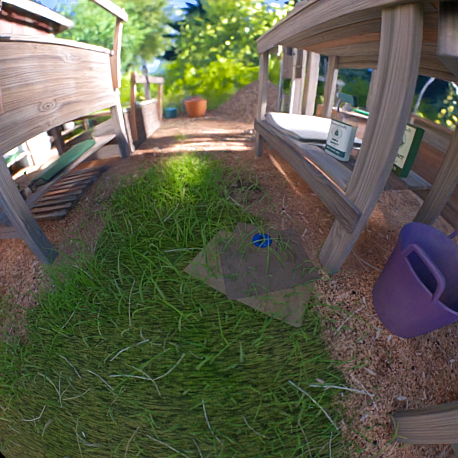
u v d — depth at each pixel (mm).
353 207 410
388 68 229
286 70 1354
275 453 166
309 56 1268
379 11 242
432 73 376
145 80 1352
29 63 283
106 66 857
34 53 284
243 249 650
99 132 1303
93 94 793
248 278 557
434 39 217
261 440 191
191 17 7881
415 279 278
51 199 851
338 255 503
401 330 329
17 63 228
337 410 236
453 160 392
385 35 196
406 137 476
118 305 426
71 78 564
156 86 4962
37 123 426
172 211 786
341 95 523
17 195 367
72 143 1283
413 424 109
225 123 2399
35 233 451
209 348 383
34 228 448
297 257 620
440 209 484
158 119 2282
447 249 363
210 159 1203
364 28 392
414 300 282
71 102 615
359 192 402
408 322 303
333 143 612
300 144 728
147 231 689
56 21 1223
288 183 1045
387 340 351
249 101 2612
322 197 545
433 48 269
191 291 474
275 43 674
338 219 471
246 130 2060
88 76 699
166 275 524
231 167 1125
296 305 480
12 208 343
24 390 140
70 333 339
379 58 239
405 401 194
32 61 293
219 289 525
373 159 341
